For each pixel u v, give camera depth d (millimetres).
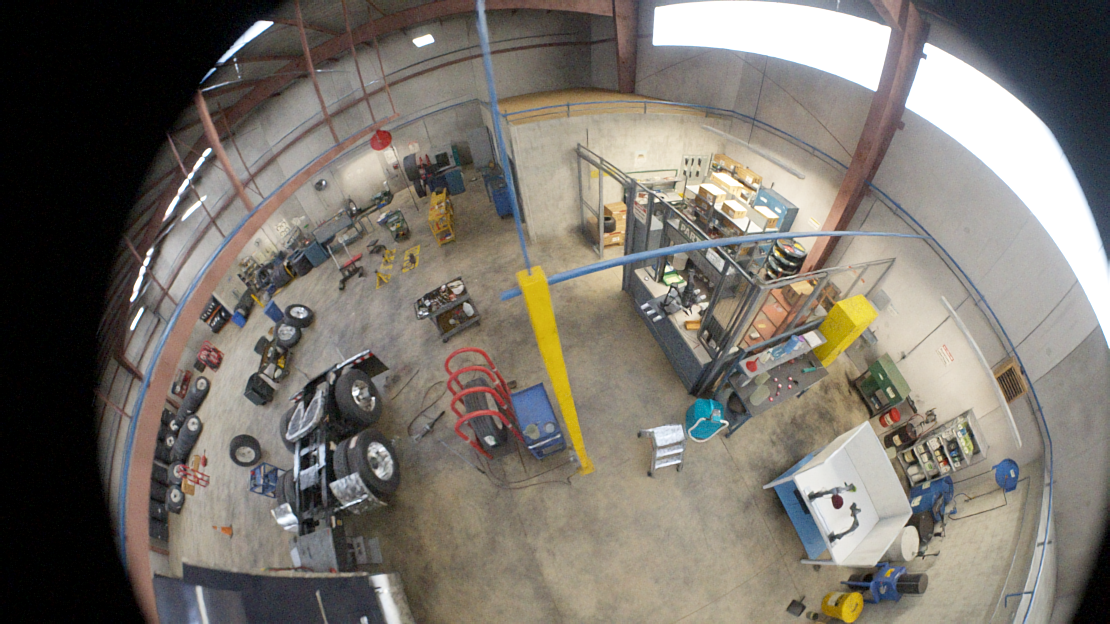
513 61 6263
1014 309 1146
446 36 3888
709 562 3443
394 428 4235
